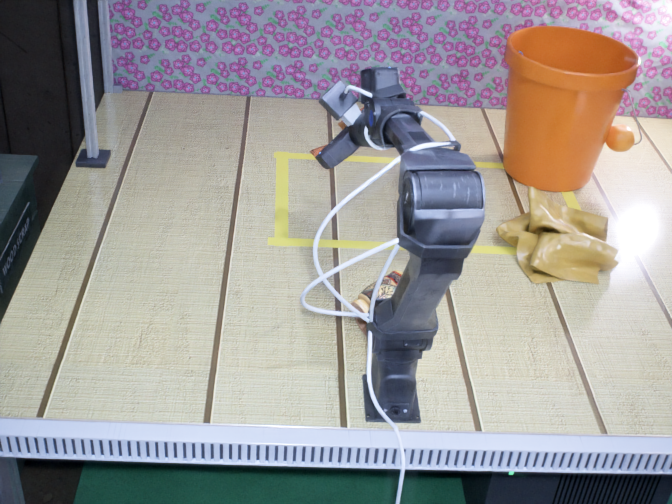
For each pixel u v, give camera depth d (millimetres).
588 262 1572
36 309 1403
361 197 1760
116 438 1194
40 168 2847
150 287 1471
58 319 1386
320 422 1241
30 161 2073
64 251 1539
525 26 2037
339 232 1649
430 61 2079
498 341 1416
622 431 1265
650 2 2011
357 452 1226
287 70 2082
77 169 1776
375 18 2017
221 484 1944
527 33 1835
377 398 1234
